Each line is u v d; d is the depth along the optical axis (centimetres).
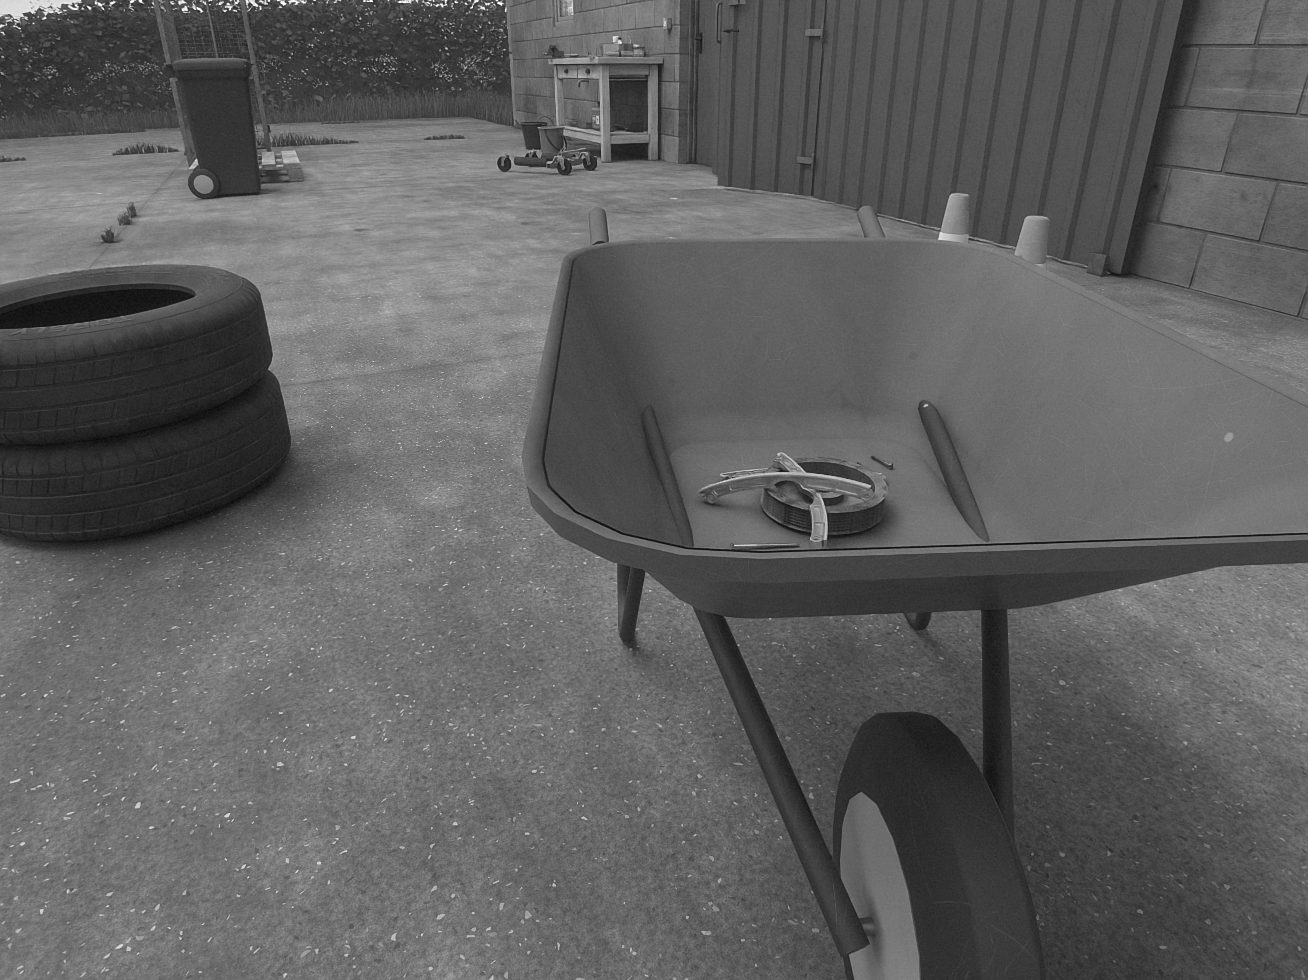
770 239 118.7
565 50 965.9
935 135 433.8
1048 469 87.4
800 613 70.4
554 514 45.7
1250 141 302.0
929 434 109.3
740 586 54.6
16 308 163.8
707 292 117.1
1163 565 43.4
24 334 134.9
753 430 115.0
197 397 151.5
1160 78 317.2
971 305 112.6
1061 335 92.7
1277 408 63.8
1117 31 329.6
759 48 535.1
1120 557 42.9
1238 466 65.5
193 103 540.3
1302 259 293.5
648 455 102.6
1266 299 307.9
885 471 105.6
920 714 69.4
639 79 745.2
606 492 68.1
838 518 90.0
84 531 149.2
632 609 119.5
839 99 502.3
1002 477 94.5
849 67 485.0
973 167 414.9
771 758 73.5
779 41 522.5
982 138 403.3
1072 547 42.5
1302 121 284.4
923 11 423.3
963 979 52.1
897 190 467.3
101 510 148.4
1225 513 64.9
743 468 106.4
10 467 142.7
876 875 66.0
